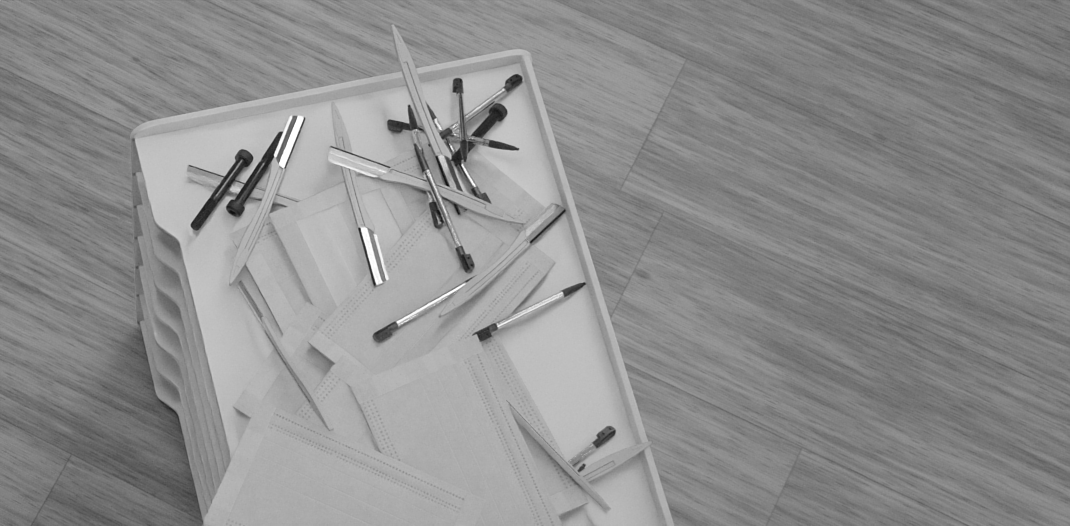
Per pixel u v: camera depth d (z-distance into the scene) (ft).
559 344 6.593
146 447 7.875
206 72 8.374
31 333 8.030
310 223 6.665
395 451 6.383
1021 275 8.036
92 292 8.080
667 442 7.847
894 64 8.330
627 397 6.483
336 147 6.733
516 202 6.729
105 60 8.399
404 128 6.813
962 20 8.387
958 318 7.985
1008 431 7.839
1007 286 8.023
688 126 8.260
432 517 6.322
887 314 7.995
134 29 8.442
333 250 6.640
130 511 7.797
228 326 6.632
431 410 6.400
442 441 6.377
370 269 6.578
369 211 6.680
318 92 6.835
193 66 8.384
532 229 6.664
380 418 6.406
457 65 6.857
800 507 7.758
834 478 7.792
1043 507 7.744
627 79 8.331
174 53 8.404
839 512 7.750
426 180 6.660
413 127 6.764
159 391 7.871
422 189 6.674
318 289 6.606
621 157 8.223
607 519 6.409
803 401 7.889
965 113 8.257
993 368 7.918
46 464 7.861
